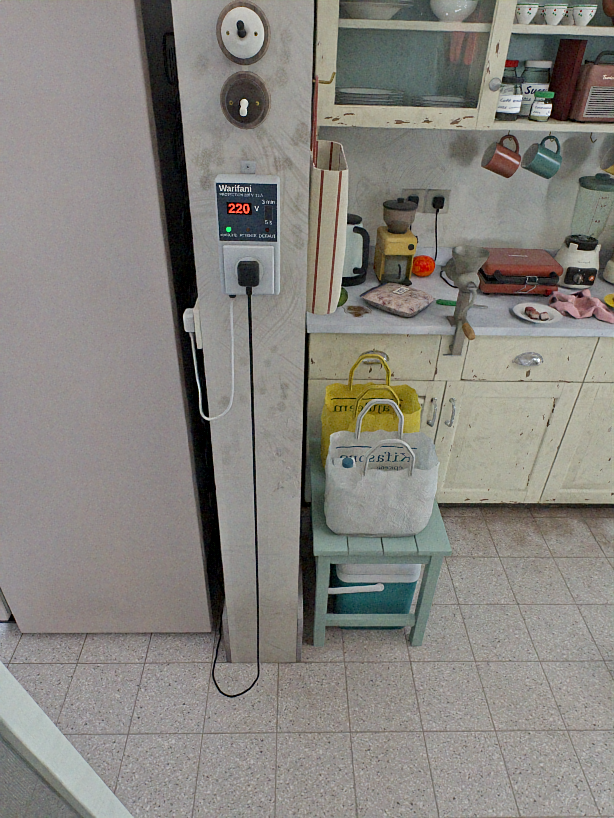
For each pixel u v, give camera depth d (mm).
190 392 1341
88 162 953
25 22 839
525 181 1998
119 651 1720
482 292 1936
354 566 1615
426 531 1543
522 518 2240
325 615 1657
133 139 934
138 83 888
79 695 1604
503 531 2178
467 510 2270
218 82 820
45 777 496
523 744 1524
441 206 2007
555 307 1793
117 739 1508
